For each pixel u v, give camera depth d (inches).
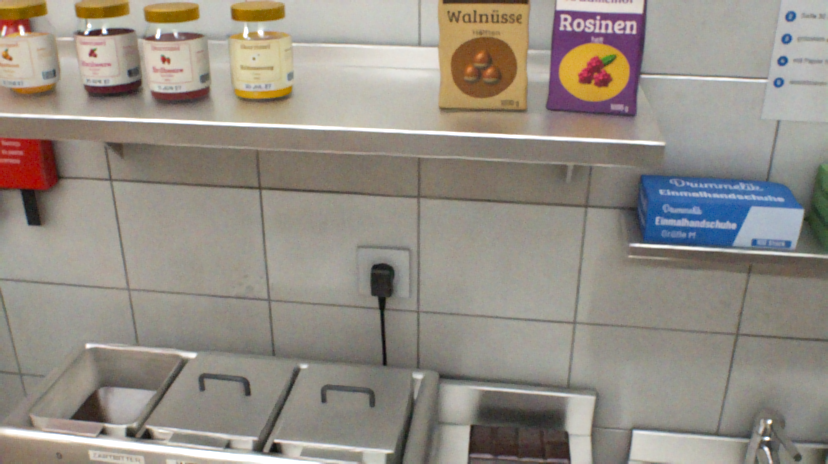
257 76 37.71
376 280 49.73
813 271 46.82
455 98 36.95
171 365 50.76
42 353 57.87
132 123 36.08
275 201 50.03
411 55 44.35
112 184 51.33
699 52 42.71
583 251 48.45
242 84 38.06
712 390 51.08
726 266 47.48
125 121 36.09
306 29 45.29
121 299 54.83
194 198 50.78
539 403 52.20
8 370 59.04
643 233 43.05
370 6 44.24
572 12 35.20
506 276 49.86
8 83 38.87
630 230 44.15
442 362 53.15
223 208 50.77
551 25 43.27
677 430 52.72
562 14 35.34
